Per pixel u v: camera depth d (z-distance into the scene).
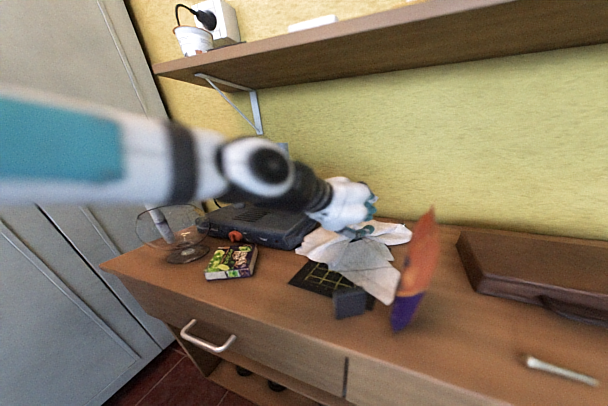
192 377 0.738
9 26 0.378
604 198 0.397
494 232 0.470
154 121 0.118
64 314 0.508
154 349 0.738
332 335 0.235
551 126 0.373
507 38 0.283
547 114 0.367
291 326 0.247
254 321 0.263
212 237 0.483
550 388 0.181
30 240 0.441
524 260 0.298
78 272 0.519
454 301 0.278
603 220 0.415
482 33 0.267
